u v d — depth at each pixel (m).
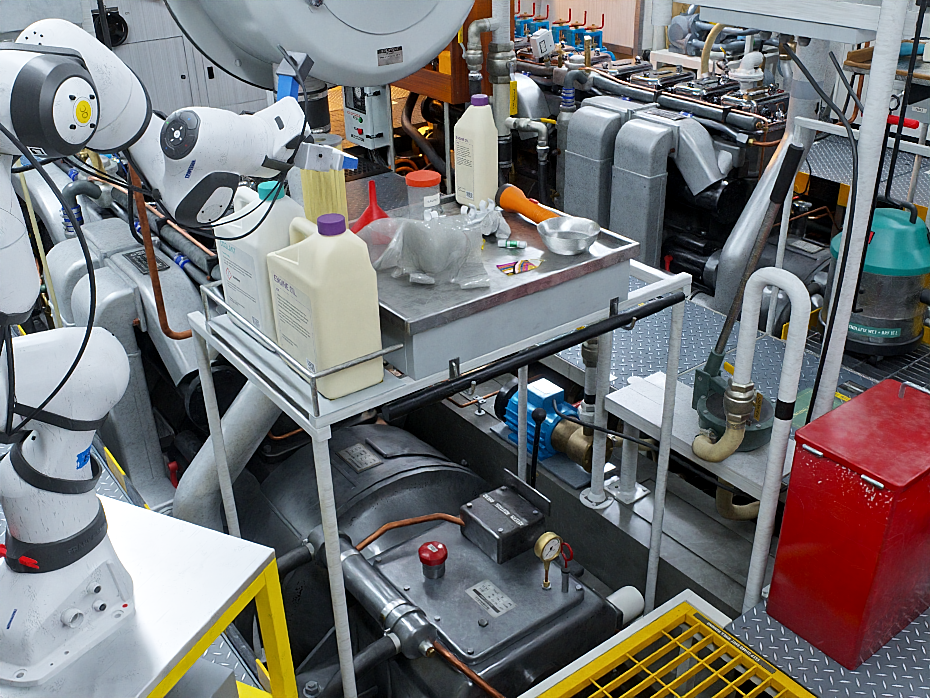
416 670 1.978
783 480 2.297
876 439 1.658
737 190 3.566
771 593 1.863
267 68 2.150
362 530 2.312
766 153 3.643
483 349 1.614
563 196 4.208
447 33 2.020
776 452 1.786
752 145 3.485
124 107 1.096
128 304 2.351
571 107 4.025
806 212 3.939
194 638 1.178
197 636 1.184
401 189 4.335
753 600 1.967
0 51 0.940
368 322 1.466
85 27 2.234
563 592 2.072
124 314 2.354
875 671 1.756
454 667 1.924
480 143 1.877
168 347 2.327
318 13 1.821
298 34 1.817
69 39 1.013
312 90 2.027
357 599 2.025
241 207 1.661
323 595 2.283
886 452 1.622
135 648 1.158
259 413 2.173
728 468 1.993
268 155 1.345
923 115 2.876
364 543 2.168
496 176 1.934
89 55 1.030
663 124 3.594
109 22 4.711
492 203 1.910
